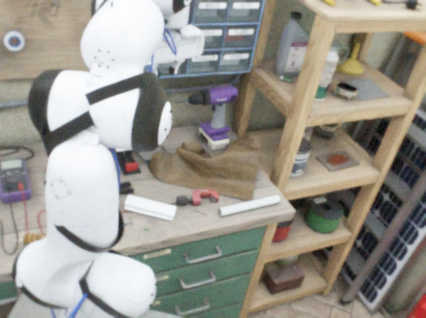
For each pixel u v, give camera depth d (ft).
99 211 2.227
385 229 6.989
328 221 6.668
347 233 6.887
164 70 4.998
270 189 5.220
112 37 2.186
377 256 7.075
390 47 6.709
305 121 4.963
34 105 2.211
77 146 2.156
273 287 7.183
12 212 4.340
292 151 5.180
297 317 7.406
